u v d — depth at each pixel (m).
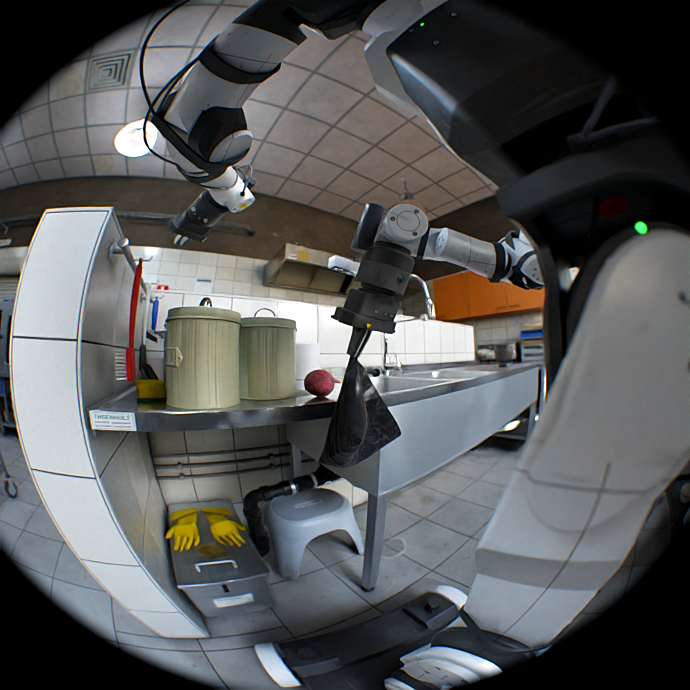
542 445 0.076
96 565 0.128
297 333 1.100
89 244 0.246
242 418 0.374
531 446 0.081
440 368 1.563
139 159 1.847
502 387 0.987
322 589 0.510
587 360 0.059
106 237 0.280
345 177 2.966
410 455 0.596
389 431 0.469
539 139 0.077
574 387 0.064
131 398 0.393
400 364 1.095
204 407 0.378
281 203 3.466
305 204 3.675
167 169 2.245
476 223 3.314
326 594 0.481
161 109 0.137
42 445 0.166
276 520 0.677
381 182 3.052
